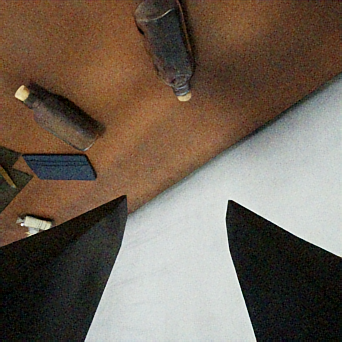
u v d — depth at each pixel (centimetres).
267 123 39.9
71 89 34.4
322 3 24.8
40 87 34.3
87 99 35.7
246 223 9.2
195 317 39.6
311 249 7.3
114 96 35.0
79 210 65.4
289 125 36.4
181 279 44.8
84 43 29.0
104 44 29.0
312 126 33.5
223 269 38.1
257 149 39.9
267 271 7.8
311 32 27.0
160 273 50.3
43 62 31.2
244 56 29.5
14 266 5.9
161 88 33.6
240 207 10.8
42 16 26.8
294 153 34.4
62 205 63.4
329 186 29.4
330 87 33.1
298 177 32.8
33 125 40.4
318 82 31.9
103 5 25.7
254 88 33.1
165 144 42.9
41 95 35.4
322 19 25.9
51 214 68.2
